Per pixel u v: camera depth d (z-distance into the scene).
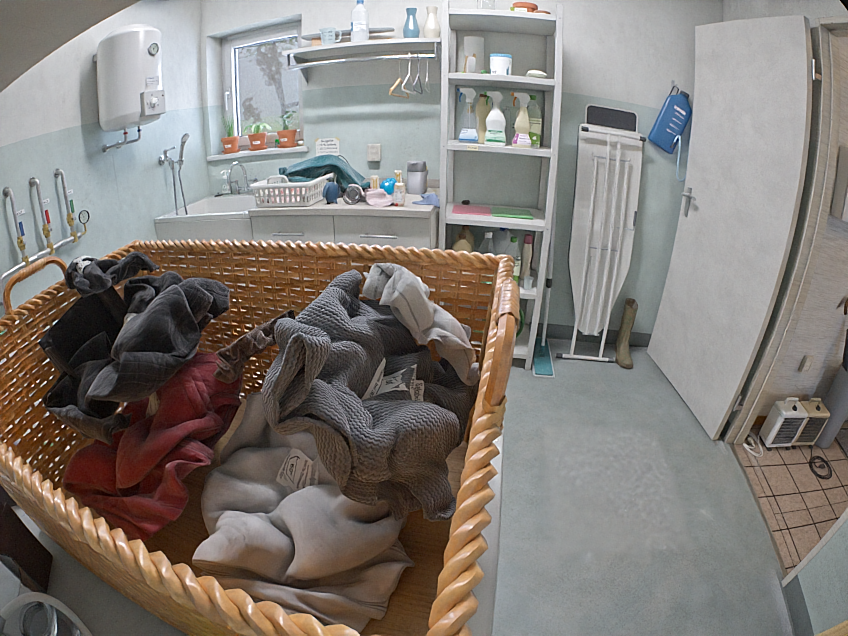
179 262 0.532
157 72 1.389
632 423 1.866
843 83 0.837
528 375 2.243
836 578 0.652
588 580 1.169
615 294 2.225
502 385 0.212
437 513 0.285
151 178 1.920
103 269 0.405
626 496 1.478
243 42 2.089
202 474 0.471
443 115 1.712
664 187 2.001
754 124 1.237
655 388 2.107
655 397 2.036
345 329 0.339
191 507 0.422
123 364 0.317
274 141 2.419
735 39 1.167
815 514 1.160
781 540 1.113
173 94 1.904
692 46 1.547
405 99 2.047
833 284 1.308
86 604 0.283
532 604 1.114
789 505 1.254
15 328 0.338
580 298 2.237
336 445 0.277
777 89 1.023
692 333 1.923
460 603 0.127
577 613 1.064
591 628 1.007
